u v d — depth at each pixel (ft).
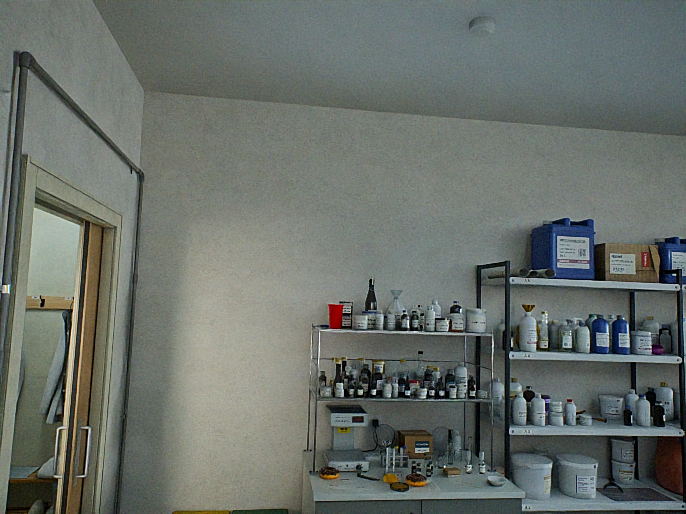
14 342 5.535
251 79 9.985
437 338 11.200
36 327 14.168
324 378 9.928
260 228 10.848
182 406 10.355
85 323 8.393
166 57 9.215
